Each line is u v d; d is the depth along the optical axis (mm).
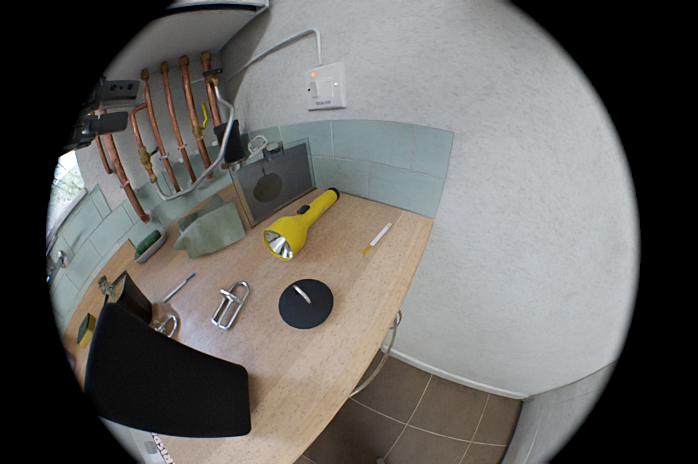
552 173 111
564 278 153
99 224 143
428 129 197
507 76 79
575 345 142
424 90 163
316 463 425
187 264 242
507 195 182
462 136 178
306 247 255
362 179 320
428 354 647
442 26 75
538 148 110
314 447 501
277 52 197
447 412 567
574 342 145
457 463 298
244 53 213
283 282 212
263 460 65
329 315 178
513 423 338
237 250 260
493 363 424
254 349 150
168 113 221
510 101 101
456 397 618
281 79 246
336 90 218
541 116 81
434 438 469
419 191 271
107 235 173
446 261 327
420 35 101
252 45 192
